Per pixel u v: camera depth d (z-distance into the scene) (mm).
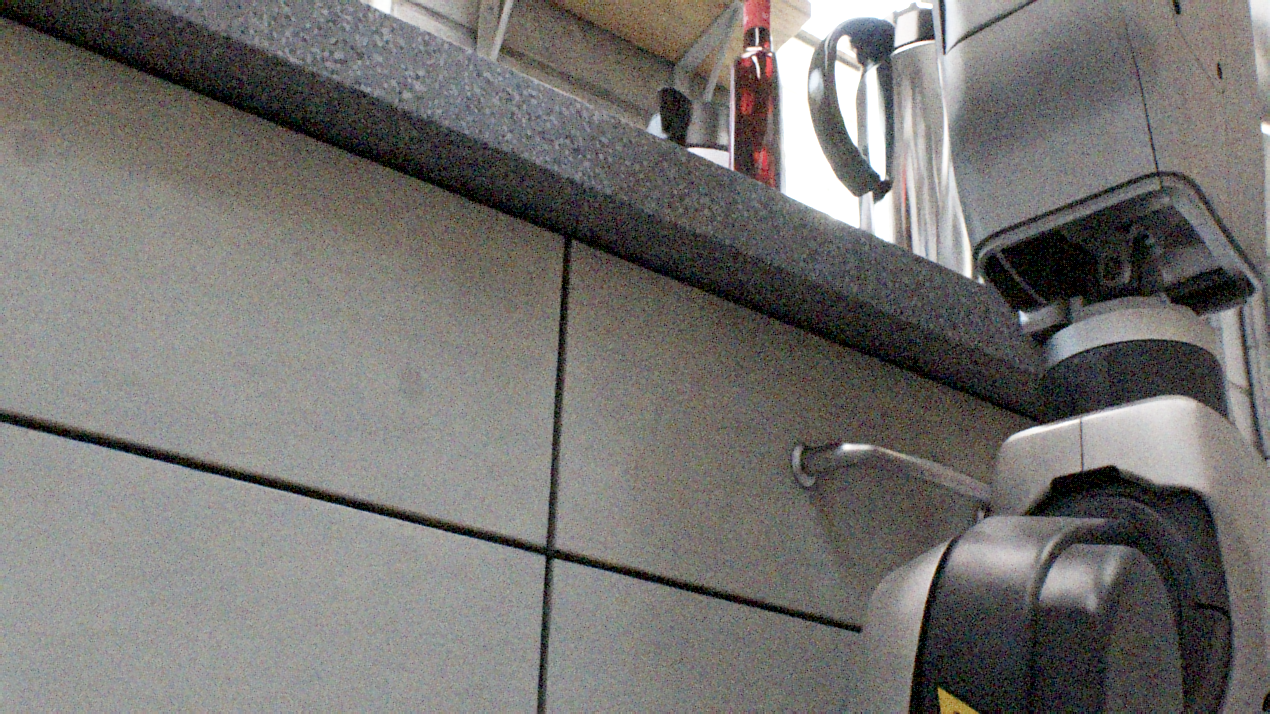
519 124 608
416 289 599
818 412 724
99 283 519
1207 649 470
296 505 540
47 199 516
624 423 646
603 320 656
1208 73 565
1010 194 575
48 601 478
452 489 583
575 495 619
